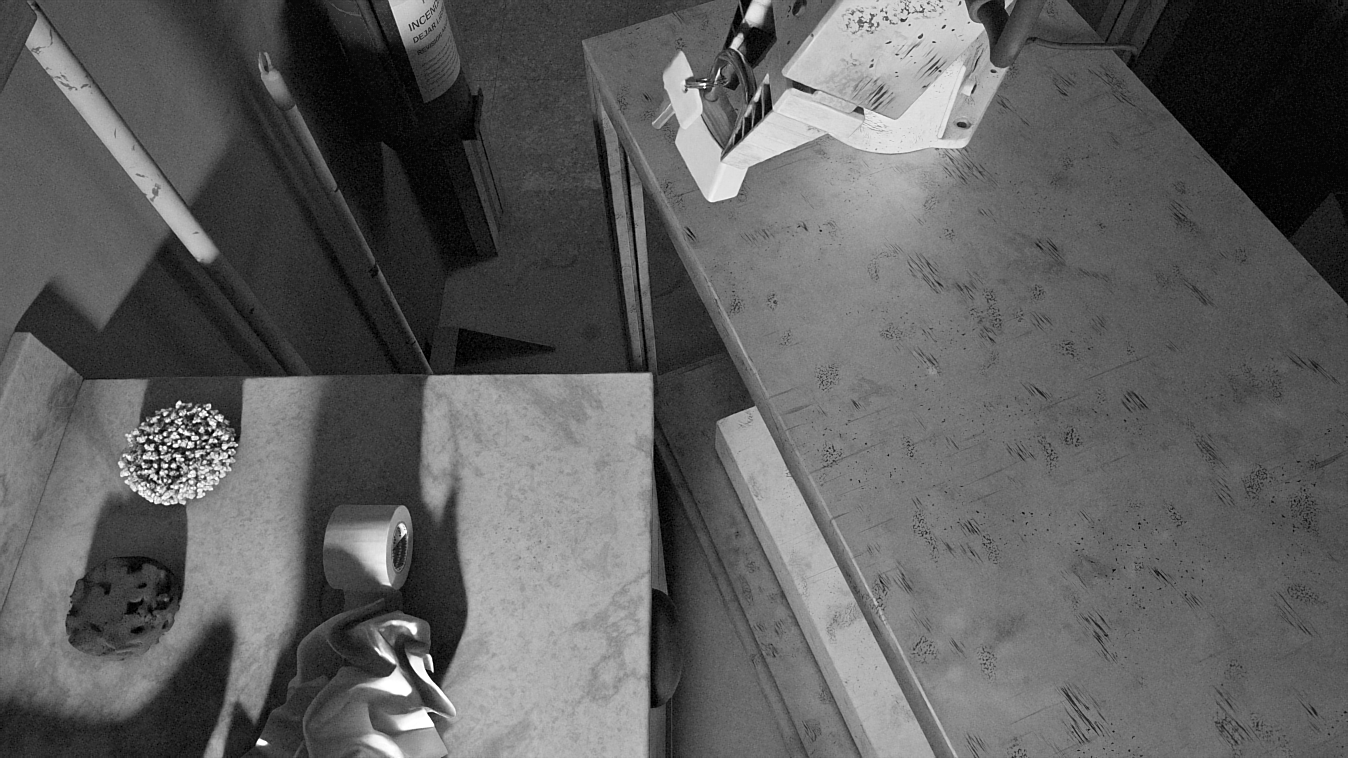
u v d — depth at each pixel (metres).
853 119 0.327
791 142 0.353
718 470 1.500
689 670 1.494
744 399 1.561
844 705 1.274
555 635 0.632
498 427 0.710
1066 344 0.759
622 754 0.594
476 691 0.616
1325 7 1.356
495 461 0.696
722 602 1.546
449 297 1.859
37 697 0.621
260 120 1.080
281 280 1.130
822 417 0.733
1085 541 0.678
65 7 0.745
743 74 0.362
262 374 1.078
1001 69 0.900
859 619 1.278
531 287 1.865
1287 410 0.725
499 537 0.667
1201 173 0.842
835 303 0.784
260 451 0.705
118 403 0.729
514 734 0.602
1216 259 0.796
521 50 2.196
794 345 0.765
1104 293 0.782
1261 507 0.688
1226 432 0.718
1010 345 0.760
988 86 0.889
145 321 0.849
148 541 0.673
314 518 0.678
